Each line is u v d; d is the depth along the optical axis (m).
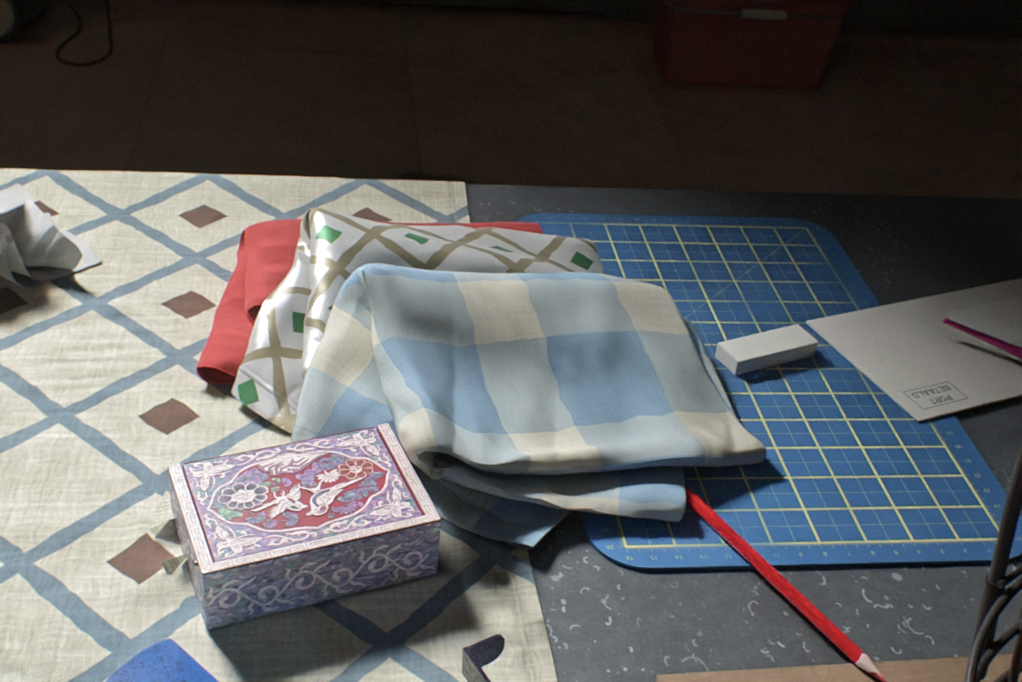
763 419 0.717
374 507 0.577
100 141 2.637
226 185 0.888
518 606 0.581
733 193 0.959
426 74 3.099
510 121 2.914
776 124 3.043
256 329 0.696
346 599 0.574
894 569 0.627
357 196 0.896
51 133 2.646
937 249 0.914
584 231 0.883
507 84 3.094
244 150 2.664
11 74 2.873
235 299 0.747
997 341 0.790
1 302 0.746
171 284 0.779
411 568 0.583
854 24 3.649
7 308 0.741
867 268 0.881
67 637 0.541
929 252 0.909
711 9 3.070
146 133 2.688
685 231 0.896
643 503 0.629
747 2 3.069
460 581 0.591
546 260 0.784
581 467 0.635
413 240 0.747
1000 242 0.933
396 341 0.650
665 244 0.878
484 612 0.576
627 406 0.683
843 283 0.856
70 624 0.547
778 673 0.558
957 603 0.611
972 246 0.923
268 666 0.538
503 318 0.691
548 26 3.461
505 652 0.557
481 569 0.598
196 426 0.667
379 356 0.644
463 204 0.901
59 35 3.089
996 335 0.815
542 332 0.695
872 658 0.576
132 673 0.462
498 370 0.677
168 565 0.574
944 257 0.905
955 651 0.584
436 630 0.564
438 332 0.670
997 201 0.991
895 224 0.941
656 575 0.607
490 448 0.628
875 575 0.622
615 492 0.634
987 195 2.821
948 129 3.117
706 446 0.661
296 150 2.687
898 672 0.565
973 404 0.746
